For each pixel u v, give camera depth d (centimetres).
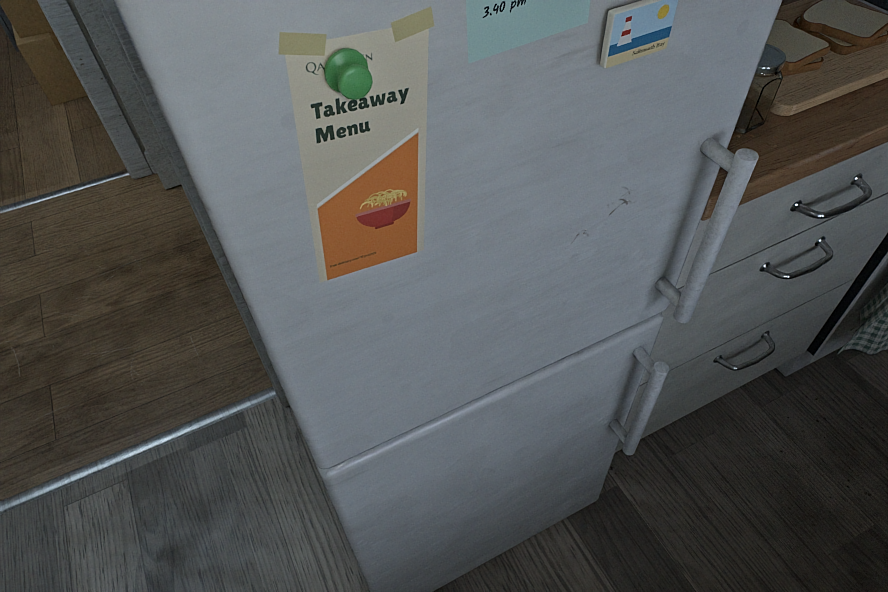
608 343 90.5
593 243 70.3
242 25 37.0
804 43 95.5
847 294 140.5
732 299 110.9
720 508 145.9
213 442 161.6
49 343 184.5
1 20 273.8
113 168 238.1
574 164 59.5
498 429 92.2
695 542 141.1
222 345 181.8
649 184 67.5
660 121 61.1
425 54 43.9
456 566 127.7
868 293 138.2
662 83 57.5
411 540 106.3
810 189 95.7
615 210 67.9
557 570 138.3
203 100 38.9
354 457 79.9
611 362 94.7
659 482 150.4
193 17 35.5
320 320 57.8
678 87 58.9
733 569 137.2
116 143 220.8
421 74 44.9
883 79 96.3
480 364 76.9
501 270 65.6
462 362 74.6
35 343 184.7
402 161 49.5
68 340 185.0
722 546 140.4
